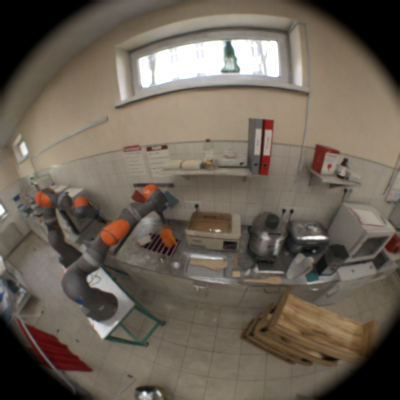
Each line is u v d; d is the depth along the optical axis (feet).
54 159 4.624
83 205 2.823
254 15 1.260
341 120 2.076
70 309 4.012
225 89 2.473
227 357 3.065
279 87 2.086
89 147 3.929
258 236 3.075
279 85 2.050
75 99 2.905
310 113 2.280
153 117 3.109
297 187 3.388
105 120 3.237
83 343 2.887
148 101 2.874
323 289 2.879
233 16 1.395
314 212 3.674
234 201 4.081
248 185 3.701
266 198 3.801
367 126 1.826
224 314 4.500
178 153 3.577
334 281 2.466
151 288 4.802
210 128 3.060
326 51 1.269
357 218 2.345
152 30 1.740
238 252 3.821
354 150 2.317
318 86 1.858
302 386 1.474
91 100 2.929
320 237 3.050
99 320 2.116
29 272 4.997
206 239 3.701
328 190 3.165
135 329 3.931
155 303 4.980
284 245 3.793
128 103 3.104
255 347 3.146
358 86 1.402
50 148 4.283
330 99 1.916
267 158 2.313
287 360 2.262
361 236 2.106
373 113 1.559
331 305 3.644
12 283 2.905
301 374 1.875
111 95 2.828
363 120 1.803
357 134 2.069
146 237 4.529
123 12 1.137
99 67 2.307
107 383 1.807
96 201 5.496
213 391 2.035
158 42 2.278
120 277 5.986
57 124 3.512
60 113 3.224
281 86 2.050
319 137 2.512
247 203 4.028
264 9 1.079
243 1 1.041
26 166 5.711
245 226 4.465
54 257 6.554
